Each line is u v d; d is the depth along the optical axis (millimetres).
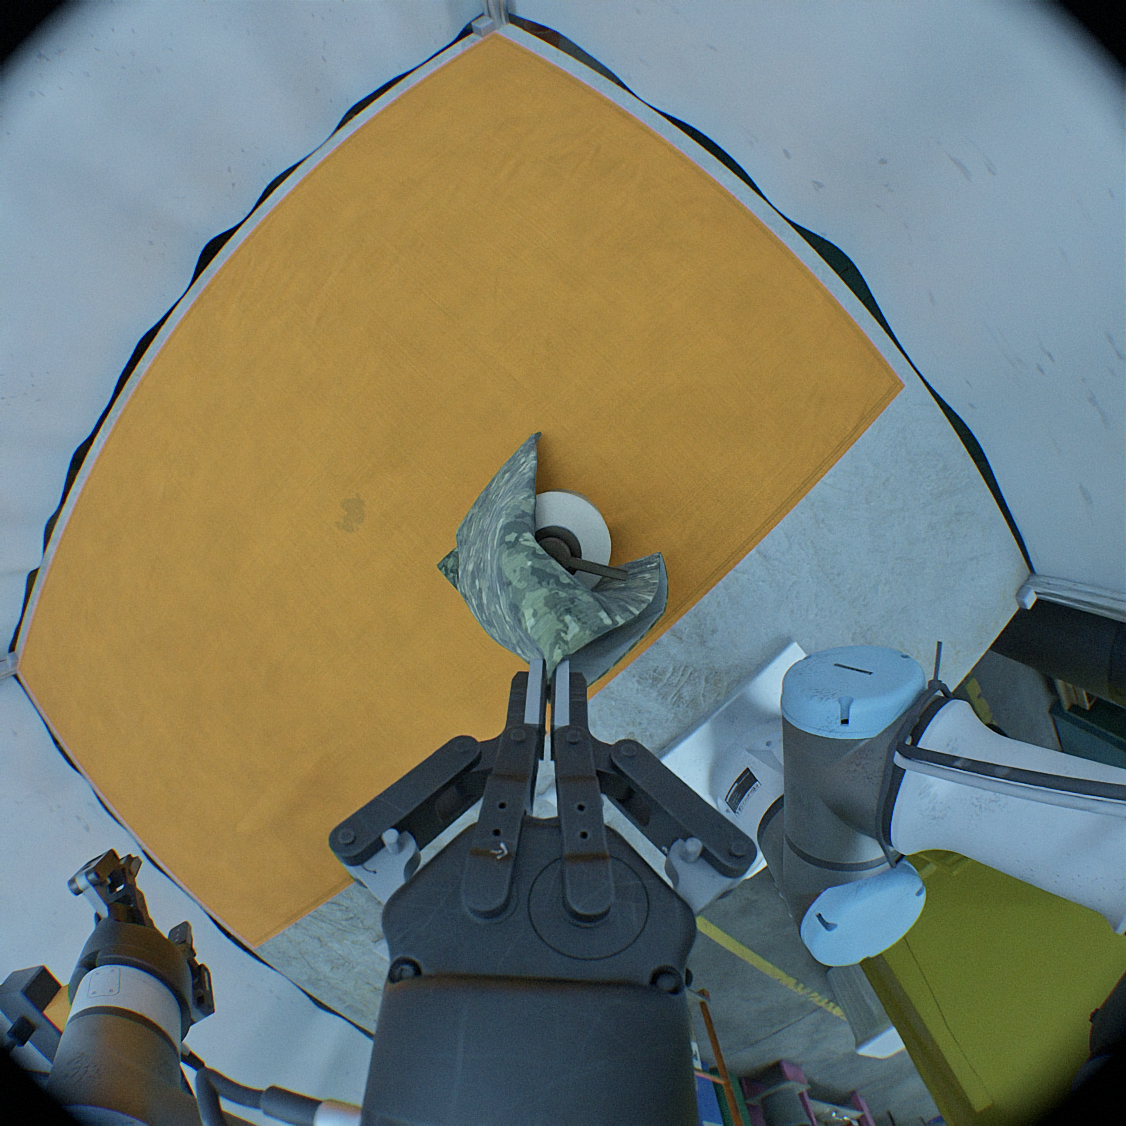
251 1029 395
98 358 358
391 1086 53
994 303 247
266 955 504
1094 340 184
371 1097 53
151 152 232
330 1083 404
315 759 448
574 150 365
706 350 388
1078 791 99
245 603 429
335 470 410
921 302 320
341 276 387
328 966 498
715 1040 1069
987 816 146
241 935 500
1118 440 217
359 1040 508
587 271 382
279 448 409
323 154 369
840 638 417
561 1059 56
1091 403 224
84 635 445
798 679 258
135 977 132
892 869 221
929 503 398
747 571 412
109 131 185
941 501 397
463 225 379
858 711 212
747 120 304
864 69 177
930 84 154
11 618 431
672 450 400
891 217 288
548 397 397
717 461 400
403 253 383
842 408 389
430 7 286
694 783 423
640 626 324
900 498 398
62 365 318
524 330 391
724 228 372
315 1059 426
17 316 234
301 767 450
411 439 405
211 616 432
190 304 392
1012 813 135
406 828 128
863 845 219
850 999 1262
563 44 620
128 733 459
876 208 292
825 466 397
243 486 414
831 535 405
